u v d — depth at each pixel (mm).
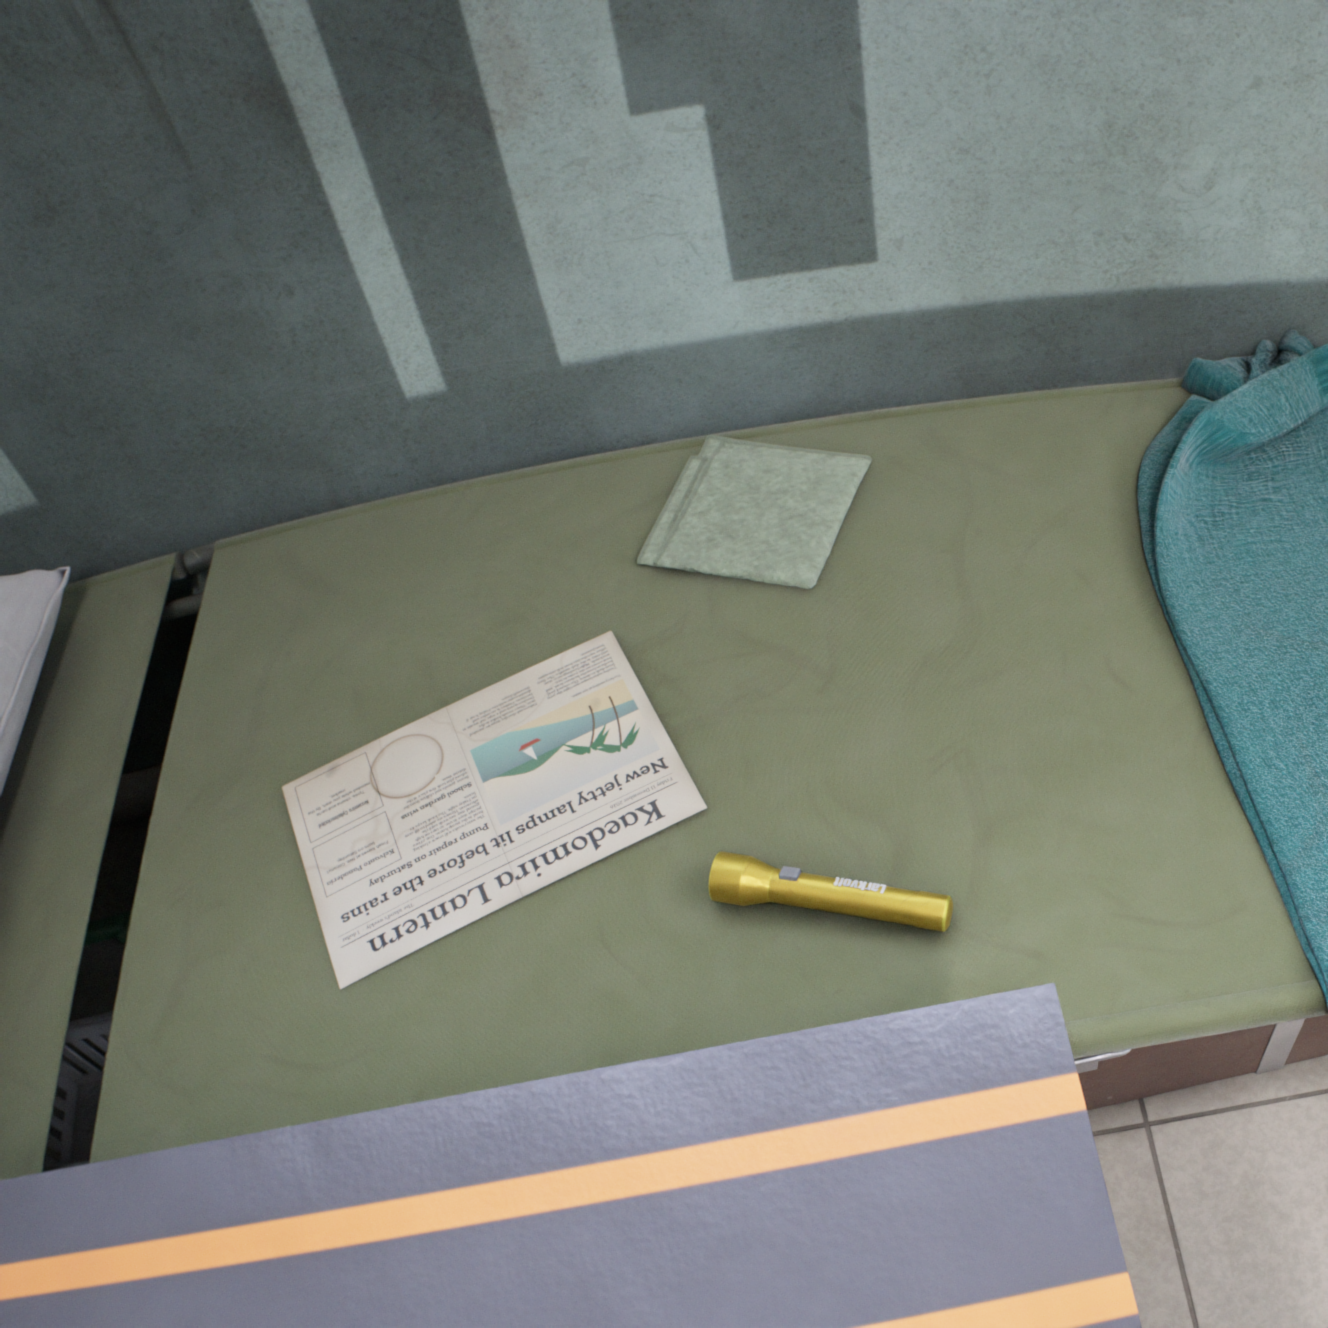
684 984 825
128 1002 812
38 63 661
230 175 768
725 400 1086
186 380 908
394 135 785
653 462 1066
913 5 795
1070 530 1030
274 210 805
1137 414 1101
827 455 1064
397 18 708
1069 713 938
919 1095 449
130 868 1329
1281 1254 1145
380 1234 420
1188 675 956
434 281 906
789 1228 426
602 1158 436
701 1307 412
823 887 831
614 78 796
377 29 710
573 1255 419
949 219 969
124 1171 427
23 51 654
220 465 995
